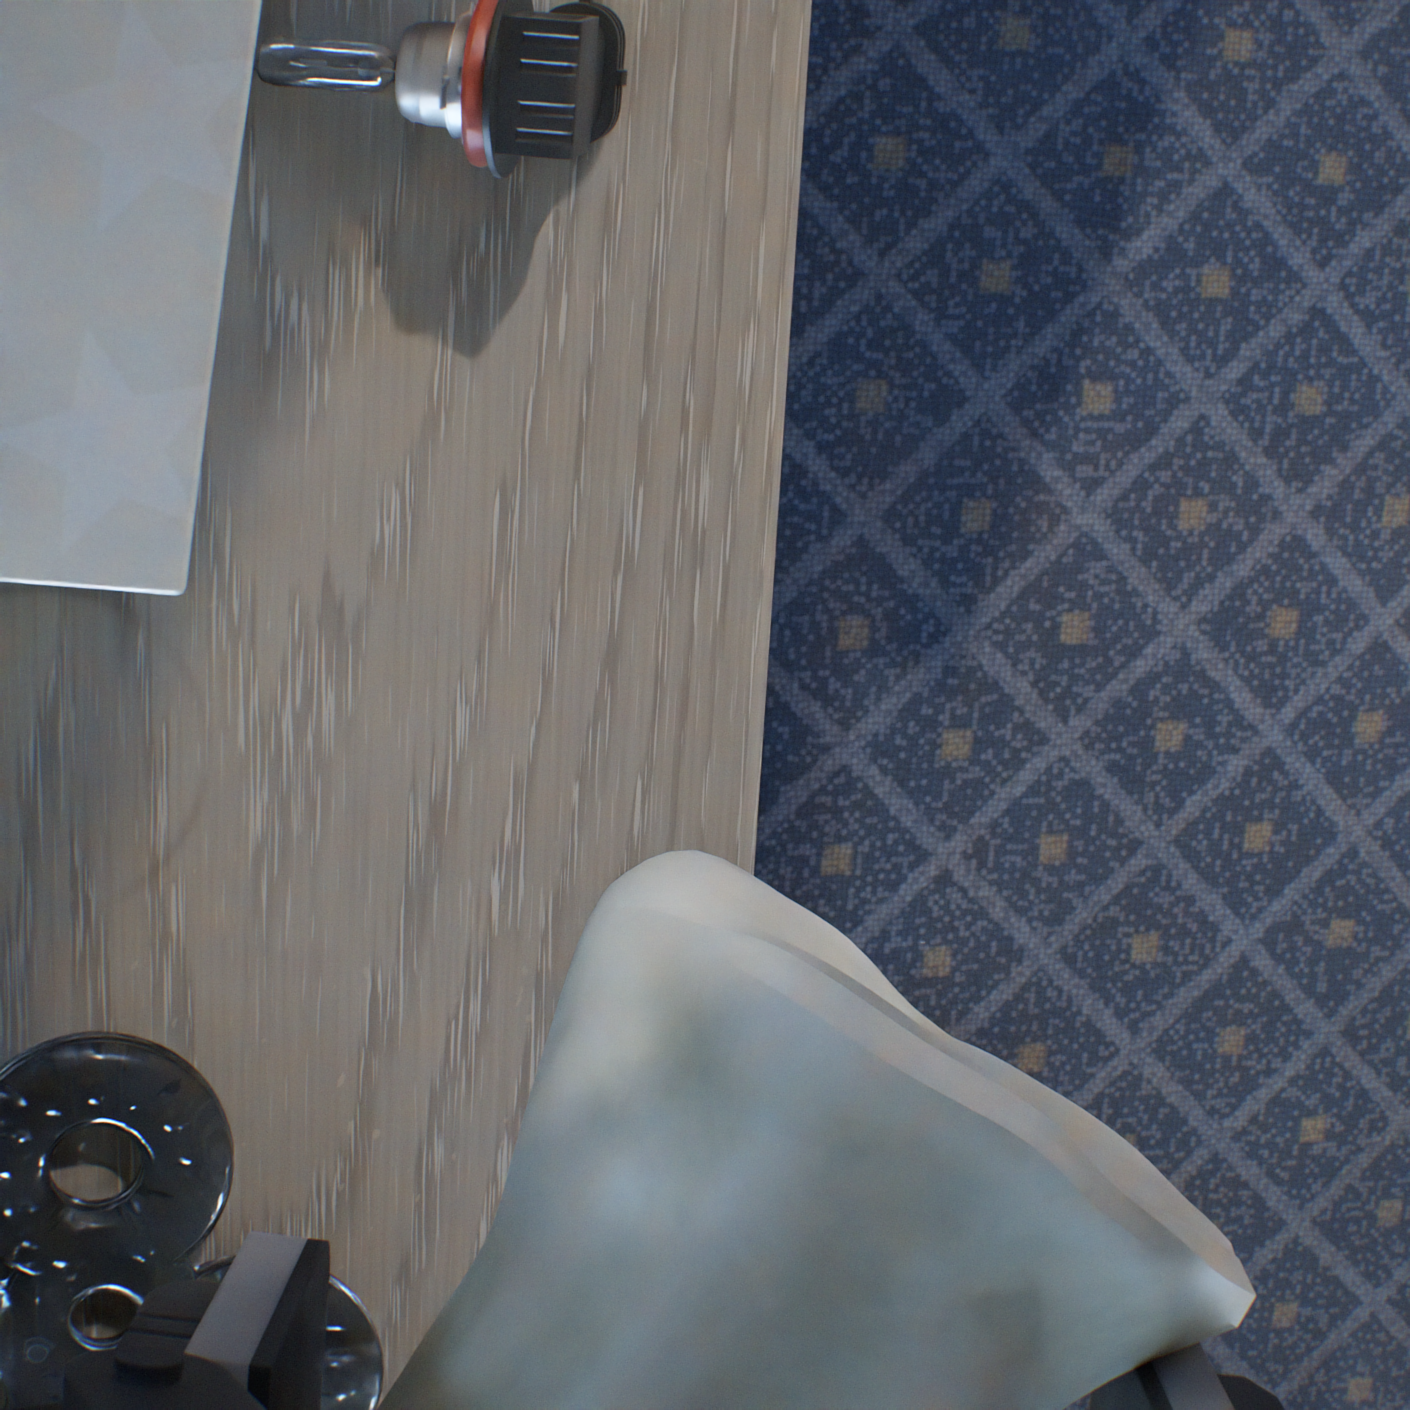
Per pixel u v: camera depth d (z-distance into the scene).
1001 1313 0.215
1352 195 1.413
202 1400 0.198
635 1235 0.219
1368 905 1.541
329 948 0.532
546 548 0.521
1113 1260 0.214
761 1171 0.215
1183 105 1.374
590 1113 0.225
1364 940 1.547
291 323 0.495
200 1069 0.531
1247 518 1.450
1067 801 1.468
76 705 0.504
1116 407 1.411
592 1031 0.227
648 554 0.526
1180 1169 1.557
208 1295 0.237
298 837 0.523
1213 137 1.383
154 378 0.406
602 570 0.525
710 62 0.502
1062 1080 1.518
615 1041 0.226
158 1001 0.525
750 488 0.528
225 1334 0.215
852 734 1.423
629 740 0.536
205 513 0.501
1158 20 1.357
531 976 0.545
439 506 0.513
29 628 0.498
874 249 1.351
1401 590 1.488
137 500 0.411
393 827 0.528
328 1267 0.245
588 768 0.536
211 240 0.402
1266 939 1.528
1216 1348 1.602
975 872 1.465
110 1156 0.531
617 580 0.526
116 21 0.390
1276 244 1.409
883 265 1.355
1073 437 1.409
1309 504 1.458
